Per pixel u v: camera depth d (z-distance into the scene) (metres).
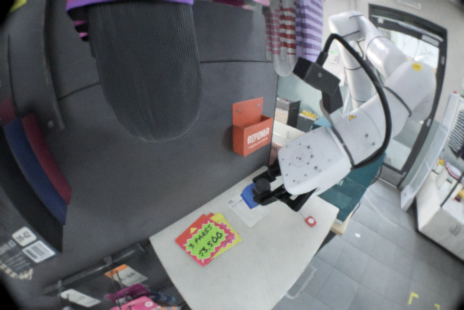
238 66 0.302
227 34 0.248
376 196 1.432
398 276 0.602
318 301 0.685
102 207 0.207
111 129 0.184
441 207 0.585
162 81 0.094
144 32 0.070
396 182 1.481
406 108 0.124
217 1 0.136
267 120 0.390
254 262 0.280
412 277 0.511
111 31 0.055
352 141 0.174
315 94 2.060
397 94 0.130
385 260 0.785
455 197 0.550
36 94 0.071
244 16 0.249
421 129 1.033
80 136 0.150
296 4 0.171
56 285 0.098
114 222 0.233
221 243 0.315
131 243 0.279
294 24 0.206
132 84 0.081
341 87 1.722
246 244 0.317
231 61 0.288
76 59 0.106
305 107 2.275
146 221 0.293
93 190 0.187
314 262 0.953
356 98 0.408
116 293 0.155
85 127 0.152
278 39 0.238
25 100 0.059
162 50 0.085
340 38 0.113
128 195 0.243
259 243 0.319
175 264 0.267
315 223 0.345
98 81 0.144
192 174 0.340
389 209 1.233
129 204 0.249
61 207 0.097
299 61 0.150
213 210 0.398
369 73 0.102
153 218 0.304
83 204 0.177
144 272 0.340
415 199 1.181
